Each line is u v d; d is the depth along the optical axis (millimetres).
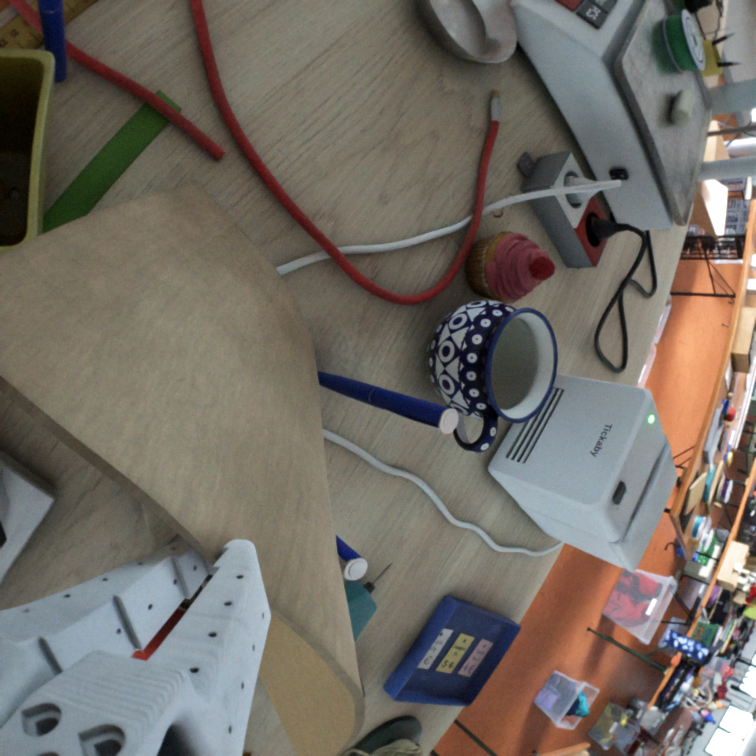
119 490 249
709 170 462
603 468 339
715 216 2019
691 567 4452
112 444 90
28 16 162
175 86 230
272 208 280
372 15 293
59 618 70
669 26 390
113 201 224
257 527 127
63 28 145
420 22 318
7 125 164
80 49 193
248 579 89
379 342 342
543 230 439
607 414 368
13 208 190
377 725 416
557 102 407
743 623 7640
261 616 86
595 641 3106
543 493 368
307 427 194
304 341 251
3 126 164
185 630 72
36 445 218
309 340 265
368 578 371
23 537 204
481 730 2321
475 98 363
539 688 2664
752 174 418
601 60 335
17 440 211
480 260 359
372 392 246
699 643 2259
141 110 222
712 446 1504
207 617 76
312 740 180
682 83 435
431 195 350
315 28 271
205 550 102
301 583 133
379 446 356
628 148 401
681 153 433
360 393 256
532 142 414
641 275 591
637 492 365
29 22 165
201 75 237
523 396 353
